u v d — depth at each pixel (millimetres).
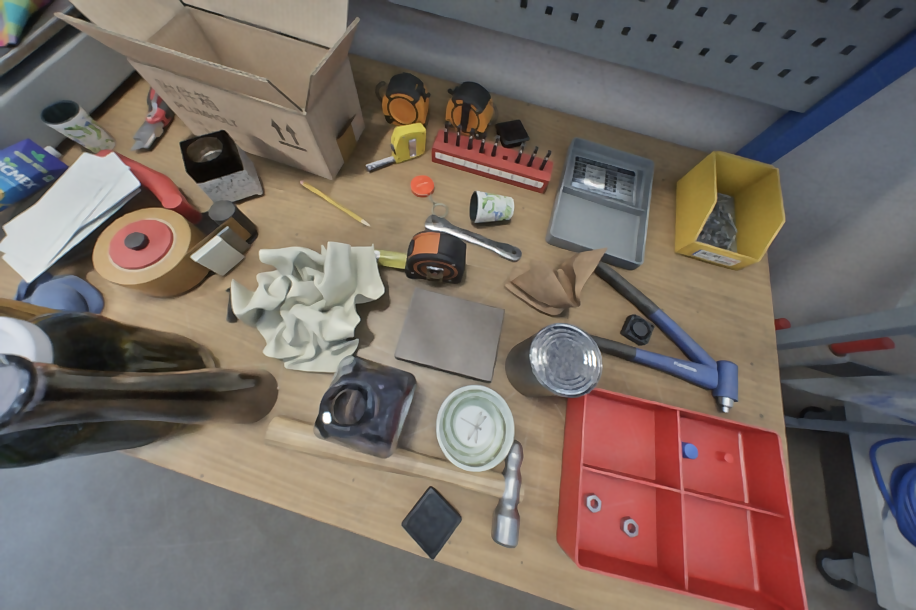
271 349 357
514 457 346
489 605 934
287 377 380
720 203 502
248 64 485
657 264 476
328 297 370
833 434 1189
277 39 428
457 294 435
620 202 509
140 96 522
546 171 485
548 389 288
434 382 390
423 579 945
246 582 914
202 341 388
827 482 1125
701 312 452
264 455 349
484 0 433
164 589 895
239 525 960
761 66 410
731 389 390
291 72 472
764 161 512
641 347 426
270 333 395
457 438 361
